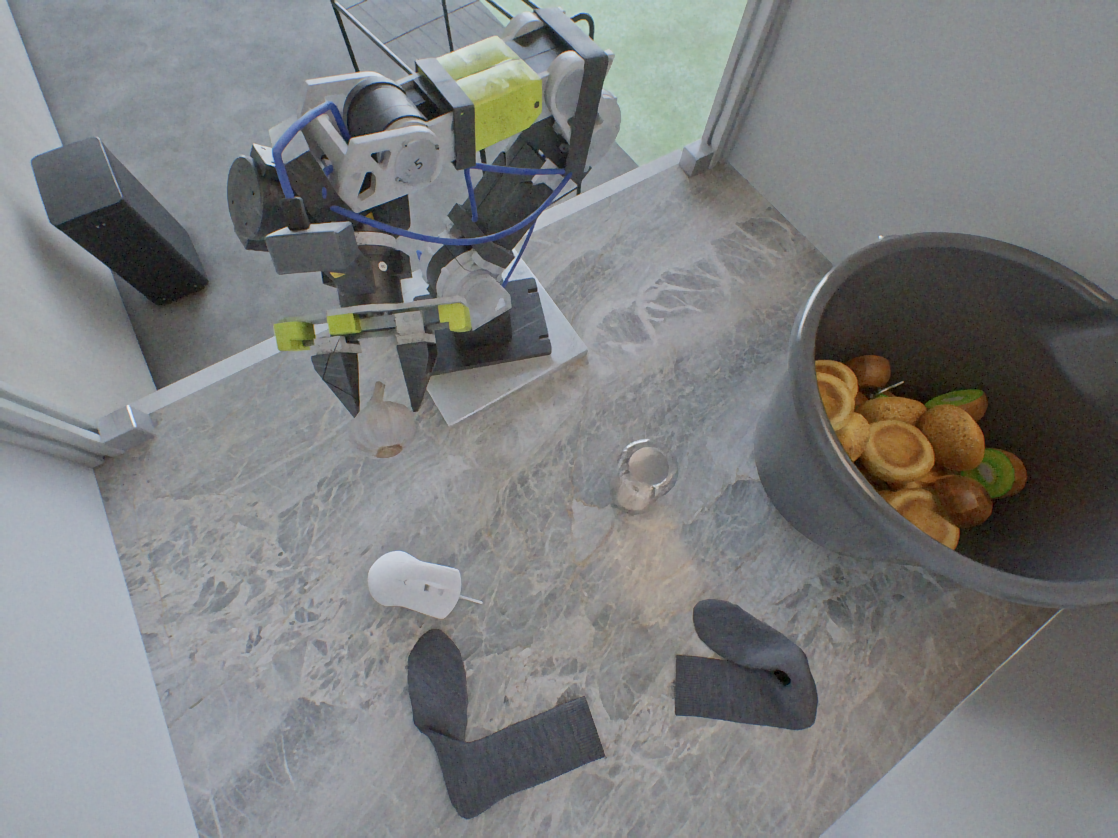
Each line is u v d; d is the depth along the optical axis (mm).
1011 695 498
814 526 524
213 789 487
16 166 1395
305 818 480
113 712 460
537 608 559
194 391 654
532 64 392
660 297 727
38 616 442
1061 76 447
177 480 605
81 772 405
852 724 522
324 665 531
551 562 578
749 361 689
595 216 783
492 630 549
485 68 383
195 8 2142
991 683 531
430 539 585
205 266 1621
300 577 565
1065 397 489
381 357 677
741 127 777
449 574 551
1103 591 346
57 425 532
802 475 477
